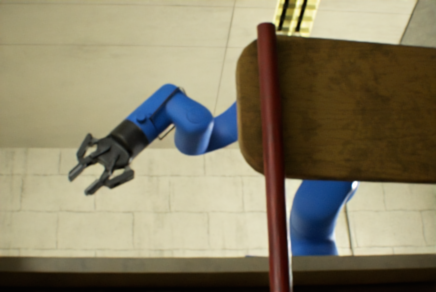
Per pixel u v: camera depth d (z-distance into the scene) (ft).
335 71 3.211
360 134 3.123
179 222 17.520
